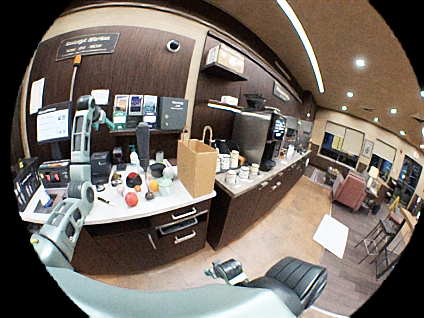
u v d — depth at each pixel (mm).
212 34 821
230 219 869
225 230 898
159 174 707
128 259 438
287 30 867
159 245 589
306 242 1048
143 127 411
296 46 1136
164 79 800
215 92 1136
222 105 975
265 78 1557
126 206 432
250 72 1333
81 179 186
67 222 72
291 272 91
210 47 903
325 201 1938
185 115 906
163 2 406
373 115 1483
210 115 1195
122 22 337
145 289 397
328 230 1138
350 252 553
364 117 2100
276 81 1772
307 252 886
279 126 1079
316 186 2635
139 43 535
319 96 2839
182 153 675
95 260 249
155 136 921
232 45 999
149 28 510
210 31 794
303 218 1525
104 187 466
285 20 695
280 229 1349
